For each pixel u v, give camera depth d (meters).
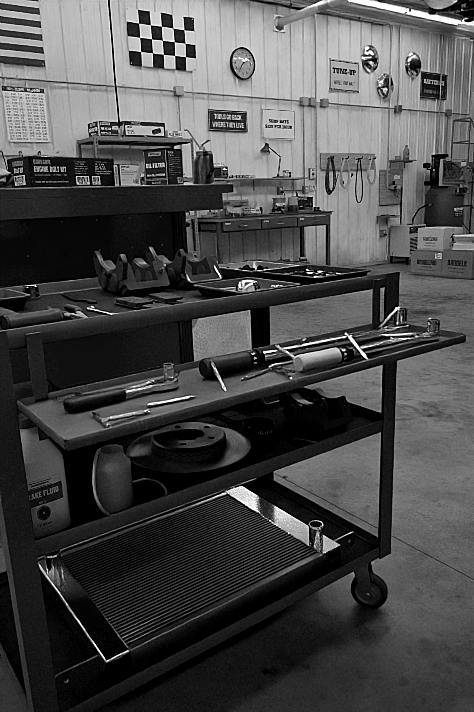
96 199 1.846
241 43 7.643
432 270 8.218
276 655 1.501
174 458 1.318
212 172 2.081
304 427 1.556
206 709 1.349
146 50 6.891
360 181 9.301
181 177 2.101
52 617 1.421
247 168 8.054
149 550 1.580
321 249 9.112
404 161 9.685
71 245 2.181
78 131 6.652
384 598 1.626
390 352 1.201
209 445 1.329
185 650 1.265
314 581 1.472
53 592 1.439
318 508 1.841
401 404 3.258
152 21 6.877
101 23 6.568
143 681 1.214
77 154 6.692
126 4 6.700
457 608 1.644
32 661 1.054
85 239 2.207
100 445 1.477
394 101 9.437
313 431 1.527
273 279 1.458
